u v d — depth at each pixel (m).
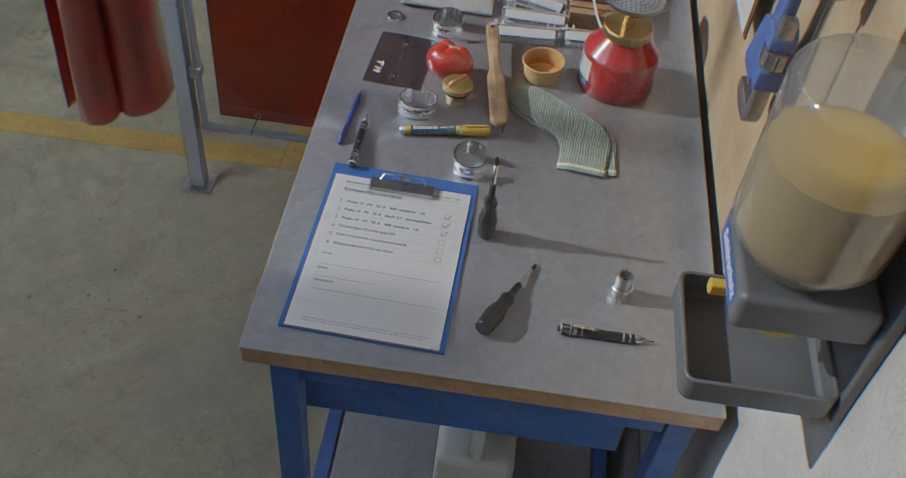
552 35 1.747
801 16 1.083
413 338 1.279
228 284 2.448
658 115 1.642
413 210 1.440
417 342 1.275
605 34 1.601
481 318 1.282
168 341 2.316
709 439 1.375
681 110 1.656
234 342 2.328
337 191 1.455
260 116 2.473
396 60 1.691
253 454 2.128
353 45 1.714
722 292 0.898
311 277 1.338
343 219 1.417
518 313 1.327
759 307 0.826
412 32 1.753
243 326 2.362
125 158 2.731
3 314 2.334
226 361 2.289
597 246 1.423
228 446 2.136
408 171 1.503
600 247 1.422
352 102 1.606
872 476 0.832
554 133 1.578
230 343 2.325
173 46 2.319
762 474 1.123
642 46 1.600
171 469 2.088
